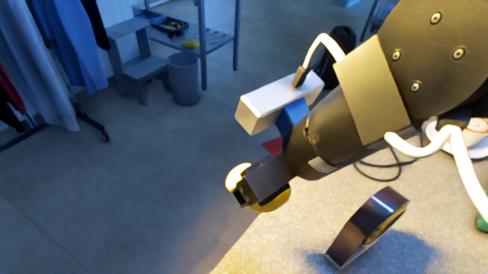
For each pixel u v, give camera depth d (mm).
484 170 636
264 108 219
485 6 101
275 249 502
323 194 582
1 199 1733
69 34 1576
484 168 640
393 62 135
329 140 195
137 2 3603
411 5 121
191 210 1706
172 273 1459
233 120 2261
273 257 492
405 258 495
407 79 132
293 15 3694
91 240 1568
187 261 1501
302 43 3173
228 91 2524
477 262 493
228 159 1982
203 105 2382
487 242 519
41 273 1444
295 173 244
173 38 2478
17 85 1911
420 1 118
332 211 556
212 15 3639
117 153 2002
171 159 1973
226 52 2998
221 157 1994
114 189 1797
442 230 533
